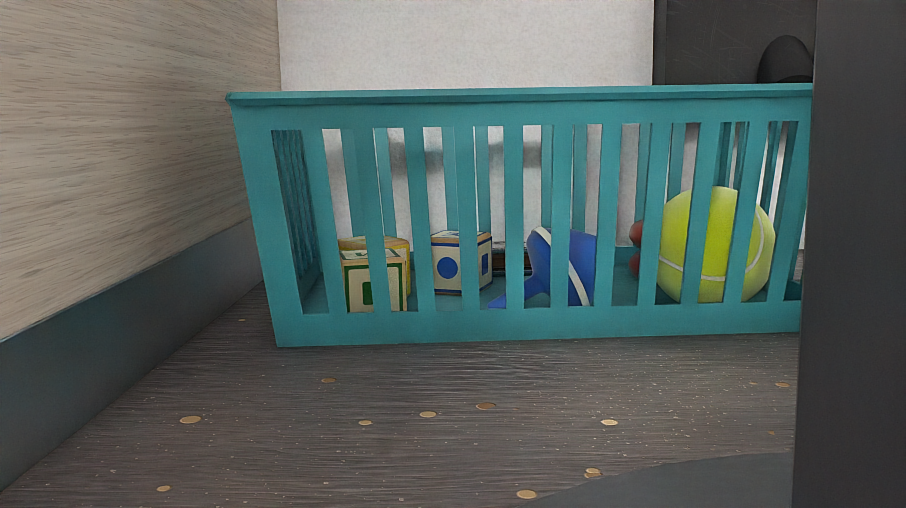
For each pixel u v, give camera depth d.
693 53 0.600
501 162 0.655
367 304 0.432
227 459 0.280
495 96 0.382
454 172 0.581
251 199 0.392
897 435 0.119
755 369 0.366
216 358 0.395
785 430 0.297
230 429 0.307
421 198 0.396
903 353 0.117
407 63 0.644
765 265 0.427
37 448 0.280
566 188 0.398
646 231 0.406
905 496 0.117
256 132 0.384
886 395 0.122
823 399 0.144
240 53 0.536
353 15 0.638
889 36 0.120
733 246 0.410
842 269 0.136
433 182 0.659
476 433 0.299
